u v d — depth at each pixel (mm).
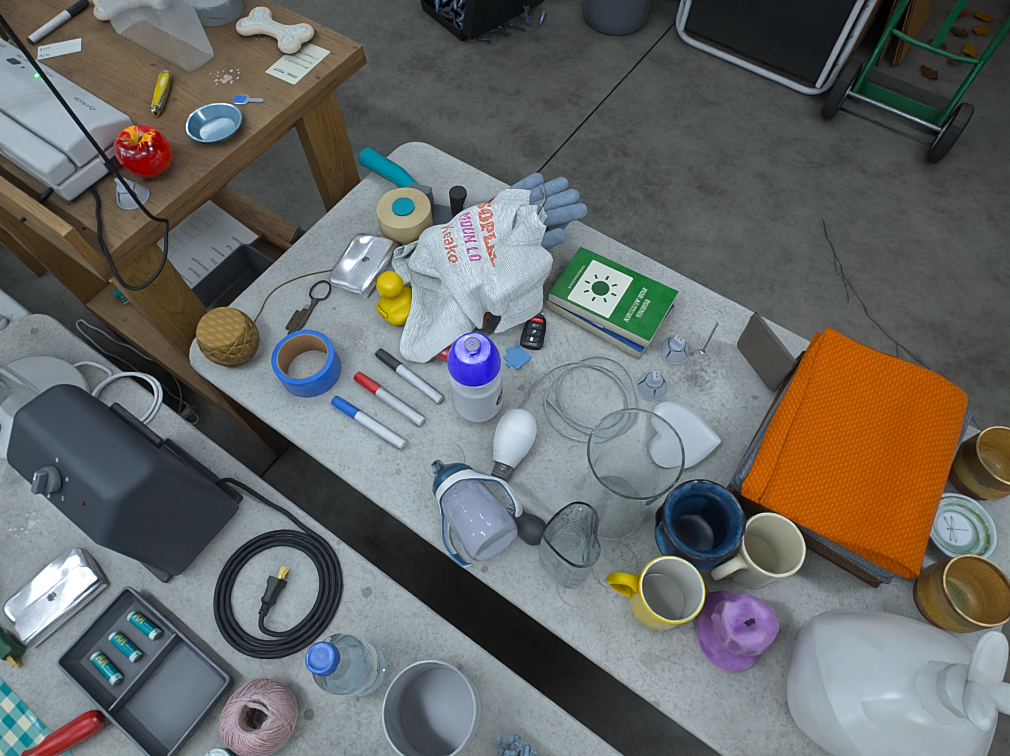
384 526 1661
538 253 962
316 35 1164
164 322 1165
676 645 836
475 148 2273
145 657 833
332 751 785
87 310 1980
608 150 2261
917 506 795
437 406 997
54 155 934
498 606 1567
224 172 1041
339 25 2601
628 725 1446
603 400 998
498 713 802
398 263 1118
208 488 824
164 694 813
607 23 2506
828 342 926
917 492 801
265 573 884
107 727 799
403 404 983
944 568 799
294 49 1123
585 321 1038
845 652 678
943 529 891
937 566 820
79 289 1710
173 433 982
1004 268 2009
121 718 792
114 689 816
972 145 2254
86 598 857
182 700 809
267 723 739
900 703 620
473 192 1197
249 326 999
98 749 788
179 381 1862
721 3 2316
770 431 880
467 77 2446
